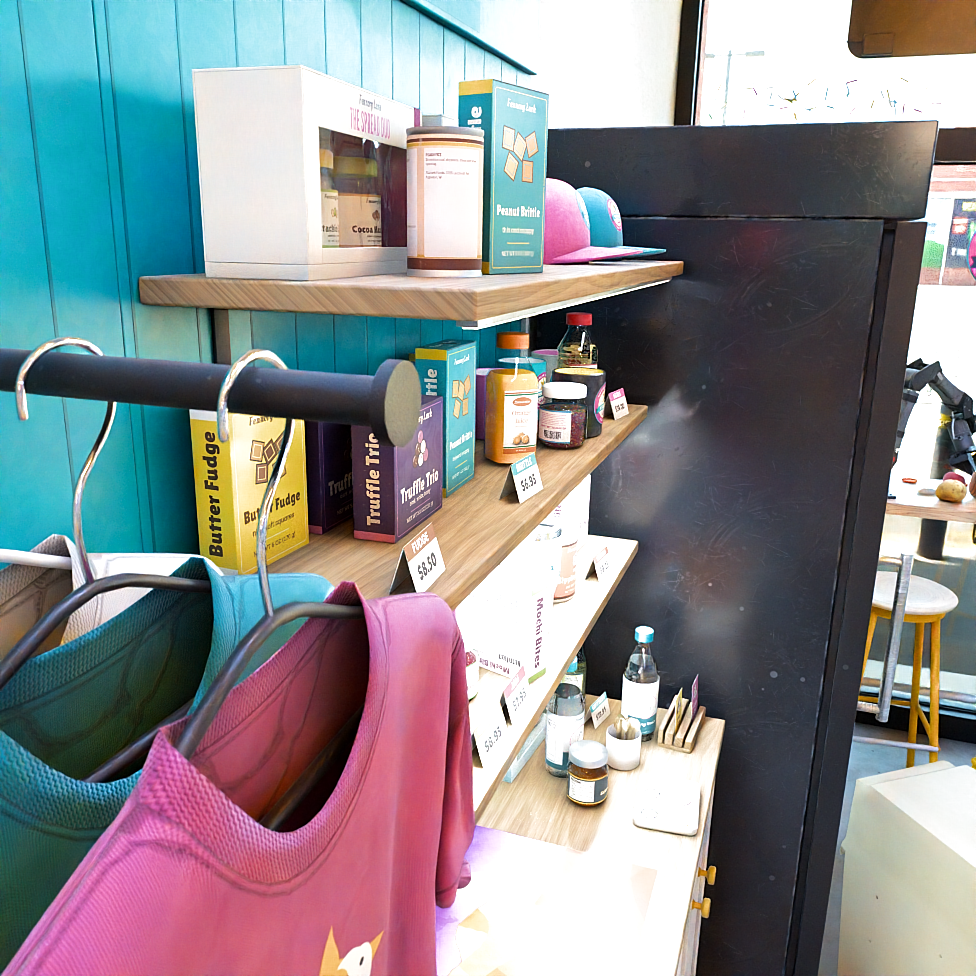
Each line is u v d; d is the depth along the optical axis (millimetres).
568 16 1802
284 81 637
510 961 1130
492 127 799
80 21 619
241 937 334
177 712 465
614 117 2274
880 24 2809
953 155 2866
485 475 1118
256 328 855
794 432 1584
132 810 294
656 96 2774
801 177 1478
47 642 518
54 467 640
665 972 1119
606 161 1579
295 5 858
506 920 1198
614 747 1536
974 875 1741
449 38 1202
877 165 1436
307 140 649
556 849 1339
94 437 673
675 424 1653
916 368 2911
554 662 1193
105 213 660
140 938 280
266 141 653
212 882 312
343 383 321
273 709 407
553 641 1256
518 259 870
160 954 288
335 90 683
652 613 1763
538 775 1525
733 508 1656
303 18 873
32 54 585
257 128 652
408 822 535
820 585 1636
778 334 1552
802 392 1563
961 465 2972
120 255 678
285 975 371
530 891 1252
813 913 1806
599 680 1841
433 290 615
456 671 581
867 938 2041
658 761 1572
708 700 1769
